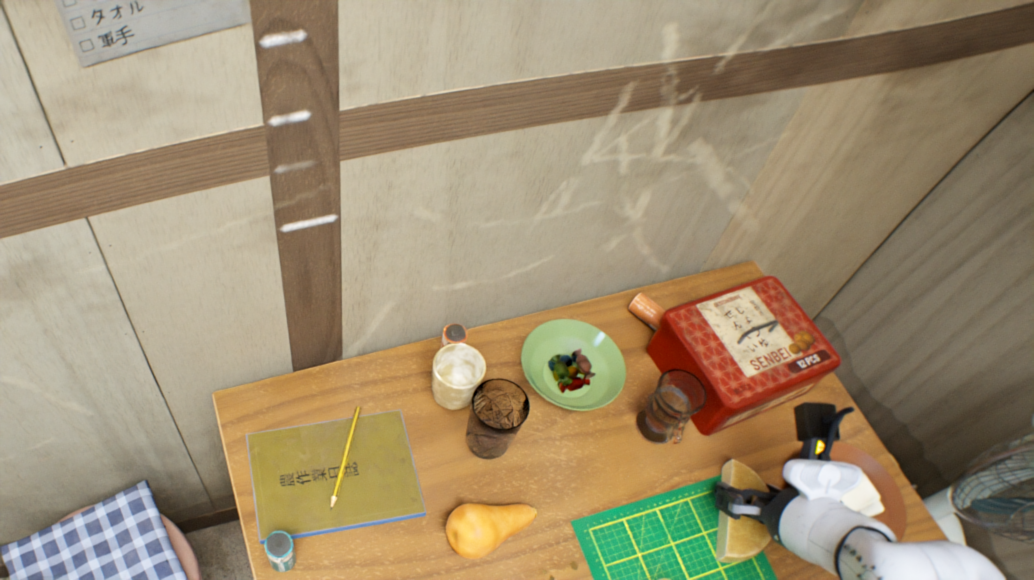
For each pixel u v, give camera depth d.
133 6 0.522
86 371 0.903
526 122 0.751
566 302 1.104
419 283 0.951
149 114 0.614
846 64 0.800
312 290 0.897
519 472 0.915
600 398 0.947
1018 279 1.039
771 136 0.885
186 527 1.422
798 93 0.825
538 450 0.931
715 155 0.889
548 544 0.863
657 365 0.990
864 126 0.923
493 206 0.859
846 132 0.923
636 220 0.967
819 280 1.321
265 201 0.747
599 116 0.771
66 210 0.675
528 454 0.928
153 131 0.631
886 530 0.623
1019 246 1.027
